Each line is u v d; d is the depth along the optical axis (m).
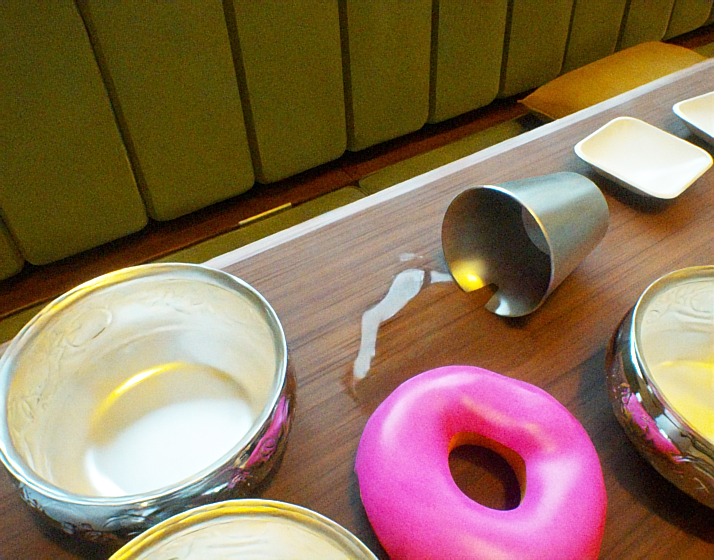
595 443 0.282
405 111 0.871
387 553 0.234
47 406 0.263
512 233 0.370
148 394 0.289
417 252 0.367
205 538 0.218
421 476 0.228
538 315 0.336
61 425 0.265
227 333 0.297
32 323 0.246
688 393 0.302
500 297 0.342
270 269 0.352
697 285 0.298
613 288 0.353
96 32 0.591
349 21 0.744
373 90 0.813
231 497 0.219
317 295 0.339
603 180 0.427
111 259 0.754
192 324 0.299
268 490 0.260
